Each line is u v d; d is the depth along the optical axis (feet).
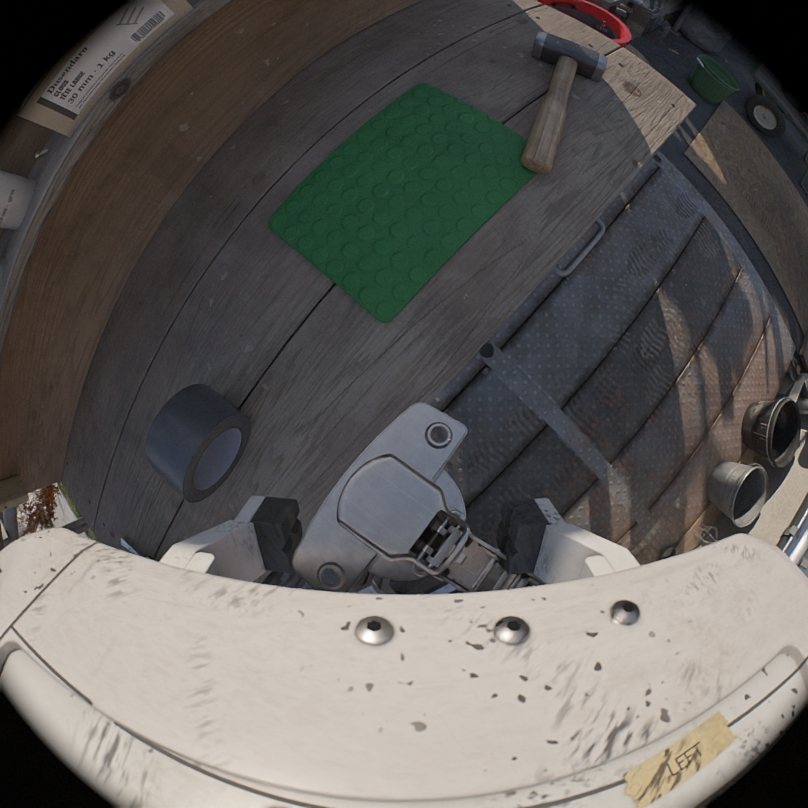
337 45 0.971
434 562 0.290
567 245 1.026
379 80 1.000
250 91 0.932
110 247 0.996
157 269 1.206
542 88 0.928
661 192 3.229
